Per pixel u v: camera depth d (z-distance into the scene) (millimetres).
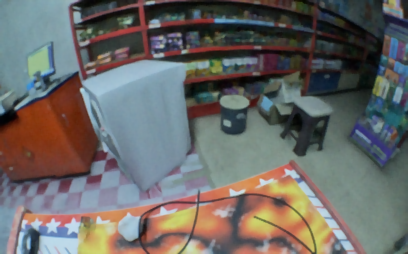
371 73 2952
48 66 1002
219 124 1998
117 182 1303
